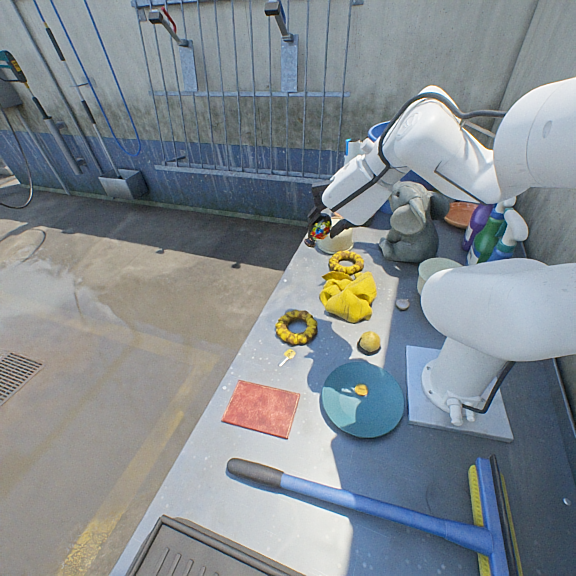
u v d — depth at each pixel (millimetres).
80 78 2382
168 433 1388
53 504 1219
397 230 873
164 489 540
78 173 2952
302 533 482
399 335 745
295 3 1632
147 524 505
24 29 2276
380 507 464
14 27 2293
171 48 2000
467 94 1635
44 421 1471
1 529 1175
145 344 1768
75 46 2223
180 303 1994
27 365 1717
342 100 1711
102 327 1887
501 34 1451
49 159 3066
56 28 2185
